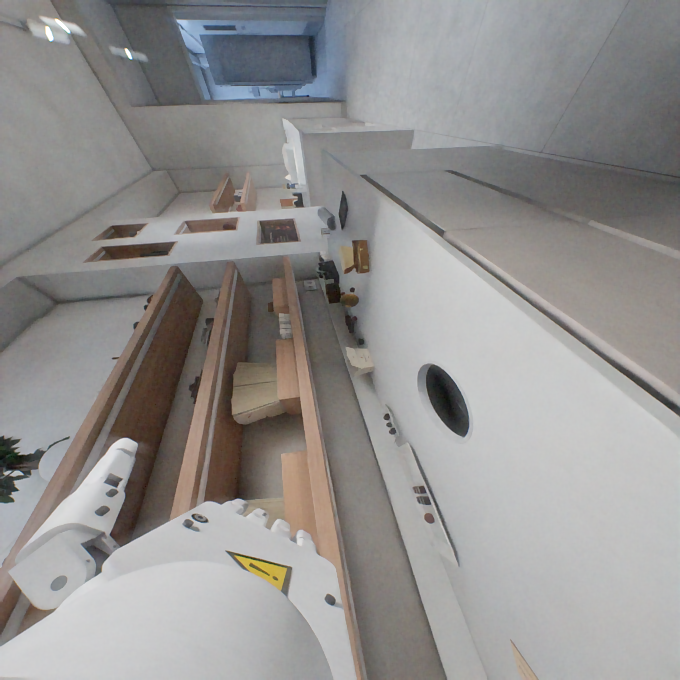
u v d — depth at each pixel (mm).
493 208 544
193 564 55
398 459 888
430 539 710
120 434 784
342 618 86
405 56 1888
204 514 117
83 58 2764
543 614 328
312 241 1780
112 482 116
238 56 4460
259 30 3960
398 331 647
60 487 590
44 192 1975
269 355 1279
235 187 4135
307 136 1914
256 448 936
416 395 616
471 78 1347
